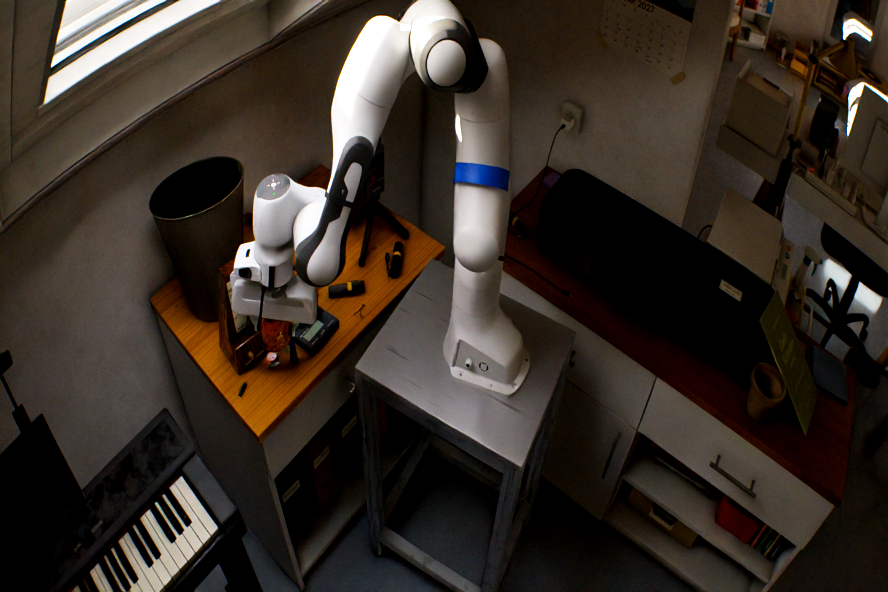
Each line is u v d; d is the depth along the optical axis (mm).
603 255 1593
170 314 1456
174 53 1110
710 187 3482
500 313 1347
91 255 1277
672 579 1854
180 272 1345
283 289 1196
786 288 1796
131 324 1475
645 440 1877
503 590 1826
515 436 1275
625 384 1603
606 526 1991
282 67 1644
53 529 942
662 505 1728
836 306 2671
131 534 1005
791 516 1365
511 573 1867
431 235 2684
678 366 1496
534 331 1478
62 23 838
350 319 1497
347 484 1950
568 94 1905
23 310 1123
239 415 1285
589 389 1707
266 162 1739
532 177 2164
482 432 1277
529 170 2159
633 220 1668
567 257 1680
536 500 2051
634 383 1578
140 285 1462
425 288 1549
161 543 1019
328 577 1807
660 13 1558
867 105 1682
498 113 1033
